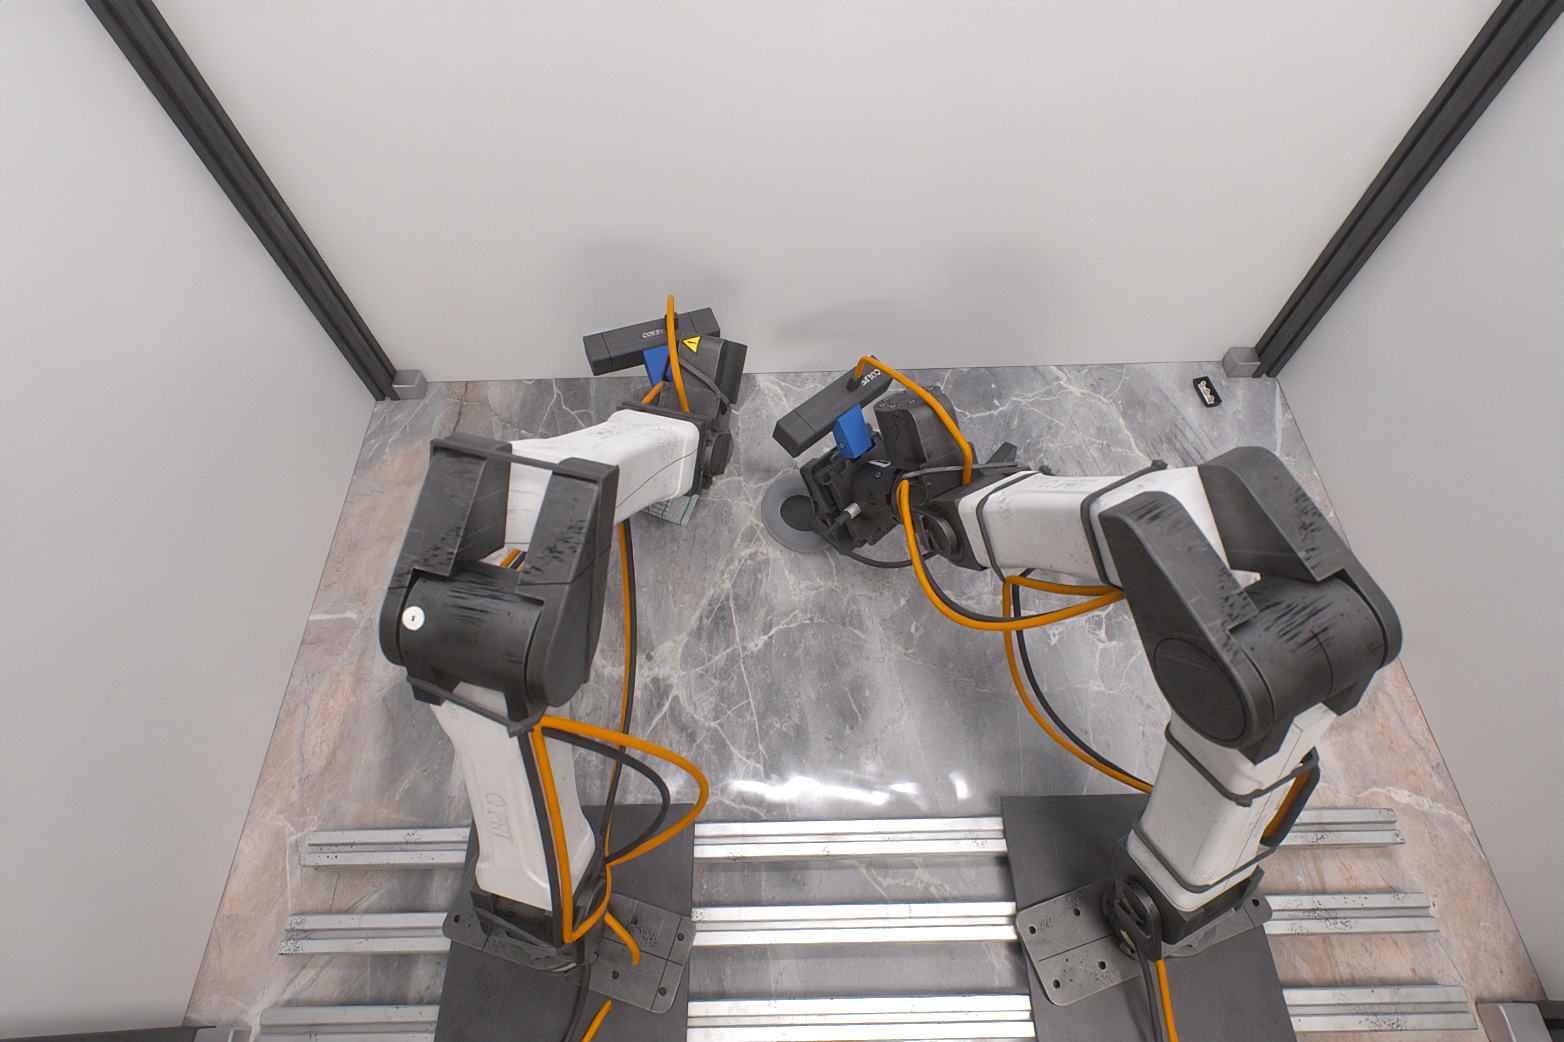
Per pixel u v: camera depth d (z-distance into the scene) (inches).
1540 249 25.14
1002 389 38.84
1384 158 29.79
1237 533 15.93
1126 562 15.40
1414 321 30.24
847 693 31.20
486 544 16.42
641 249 32.88
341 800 29.51
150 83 25.37
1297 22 25.47
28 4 21.52
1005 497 20.97
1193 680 14.98
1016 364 39.43
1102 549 17.26
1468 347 27.88
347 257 32.98
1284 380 38.20
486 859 20.00
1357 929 25.63
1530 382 25.59
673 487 22.38
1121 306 36.13
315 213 31.09
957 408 38.30
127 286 24.54
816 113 27.86
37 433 21.47
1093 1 24.82
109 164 23.99
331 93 26.95
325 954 26.13
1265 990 24.63
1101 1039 24.07
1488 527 27.27
